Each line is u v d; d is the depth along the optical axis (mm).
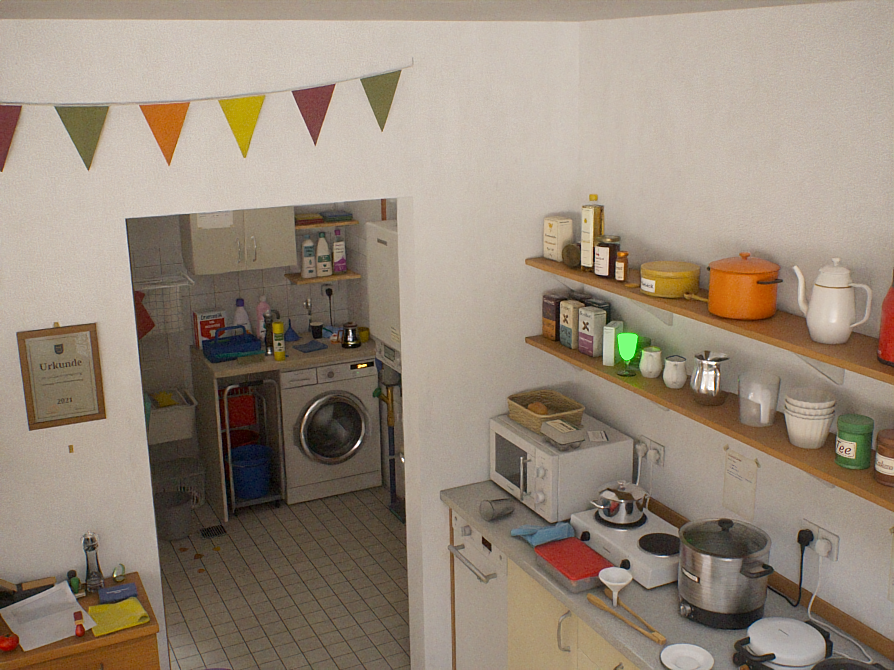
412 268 3702
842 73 2701
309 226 5950
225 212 5657
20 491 3224
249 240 5755
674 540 3313
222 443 6203
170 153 3189
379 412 6188
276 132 3344
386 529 5640
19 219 3048
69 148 3068
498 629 3722
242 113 3255
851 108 2689
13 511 3227
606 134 3703
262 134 3324
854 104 2678
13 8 2416
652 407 3659
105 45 3050
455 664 4139
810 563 3039
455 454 3939
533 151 3801
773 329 2805
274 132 3341
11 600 3221
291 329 6133
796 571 3097
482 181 3731
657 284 3198
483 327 3870
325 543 5485
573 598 3130
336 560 5294
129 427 3337
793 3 2744
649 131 3474
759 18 2946
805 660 2653
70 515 3313
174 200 3243
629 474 3726
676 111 3333
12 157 3002
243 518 5803
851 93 2683
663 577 3178
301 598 4921
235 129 3259
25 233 3064
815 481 2978
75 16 2825
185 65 3167
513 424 3864
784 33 2867
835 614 2948
